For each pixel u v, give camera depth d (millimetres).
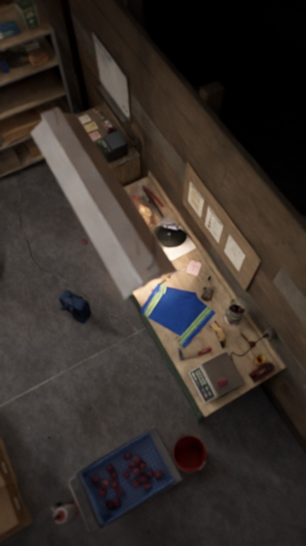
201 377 3444
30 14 4077
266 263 2946
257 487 3939
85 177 2217
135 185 4393
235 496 3909
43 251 5060
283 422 4189
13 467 4033
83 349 4533
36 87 4785
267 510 3857
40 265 4978
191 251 4046
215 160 2923
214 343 3649
